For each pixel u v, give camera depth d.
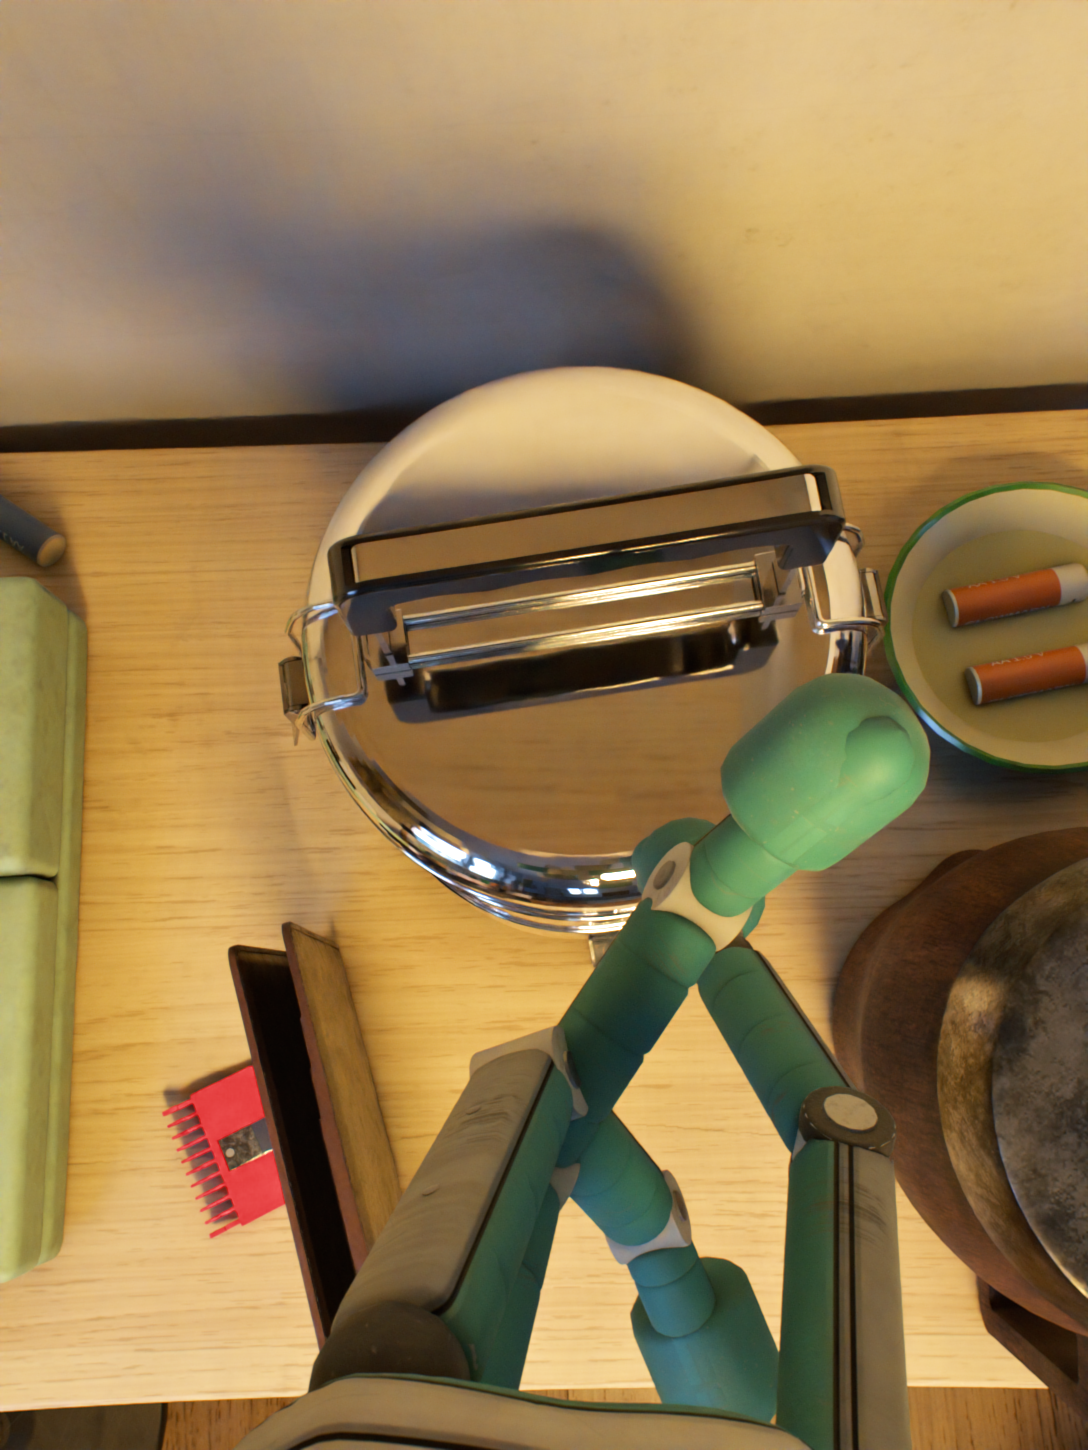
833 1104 0.201
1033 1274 0.295
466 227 0.416
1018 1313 0.420
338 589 0.262
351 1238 0.349
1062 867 0.317
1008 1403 1.070
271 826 0.482
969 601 0.471
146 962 0.472
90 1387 0.442
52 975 0.442
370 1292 0.131
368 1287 0.132
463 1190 0.148
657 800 0.306
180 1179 0.455
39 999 0.431
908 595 0.476
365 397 0.524
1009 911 0.311
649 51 0.345
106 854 0.481
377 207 0.405
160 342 0.480
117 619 0.501
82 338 0.477
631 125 0.372
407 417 0.542
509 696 0.313
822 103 0.366
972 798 0.475
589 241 0.425
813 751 0.179
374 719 0.313
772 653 0.313
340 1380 0.115
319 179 0.391
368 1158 0.388
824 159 0.389
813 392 0.531
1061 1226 0.281
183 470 0.514
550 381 0.332
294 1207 0.353
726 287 0.454
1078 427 0.505
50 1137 0.439
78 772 0.474
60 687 0.461
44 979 0.435
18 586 0.444
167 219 0.409
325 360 0.495
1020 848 0.344
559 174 0.392
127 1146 0.458
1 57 0.344
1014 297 0.468
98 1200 0.455
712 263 0.439
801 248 0.433
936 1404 1.071
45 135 0.372
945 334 0.491
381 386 0.515
